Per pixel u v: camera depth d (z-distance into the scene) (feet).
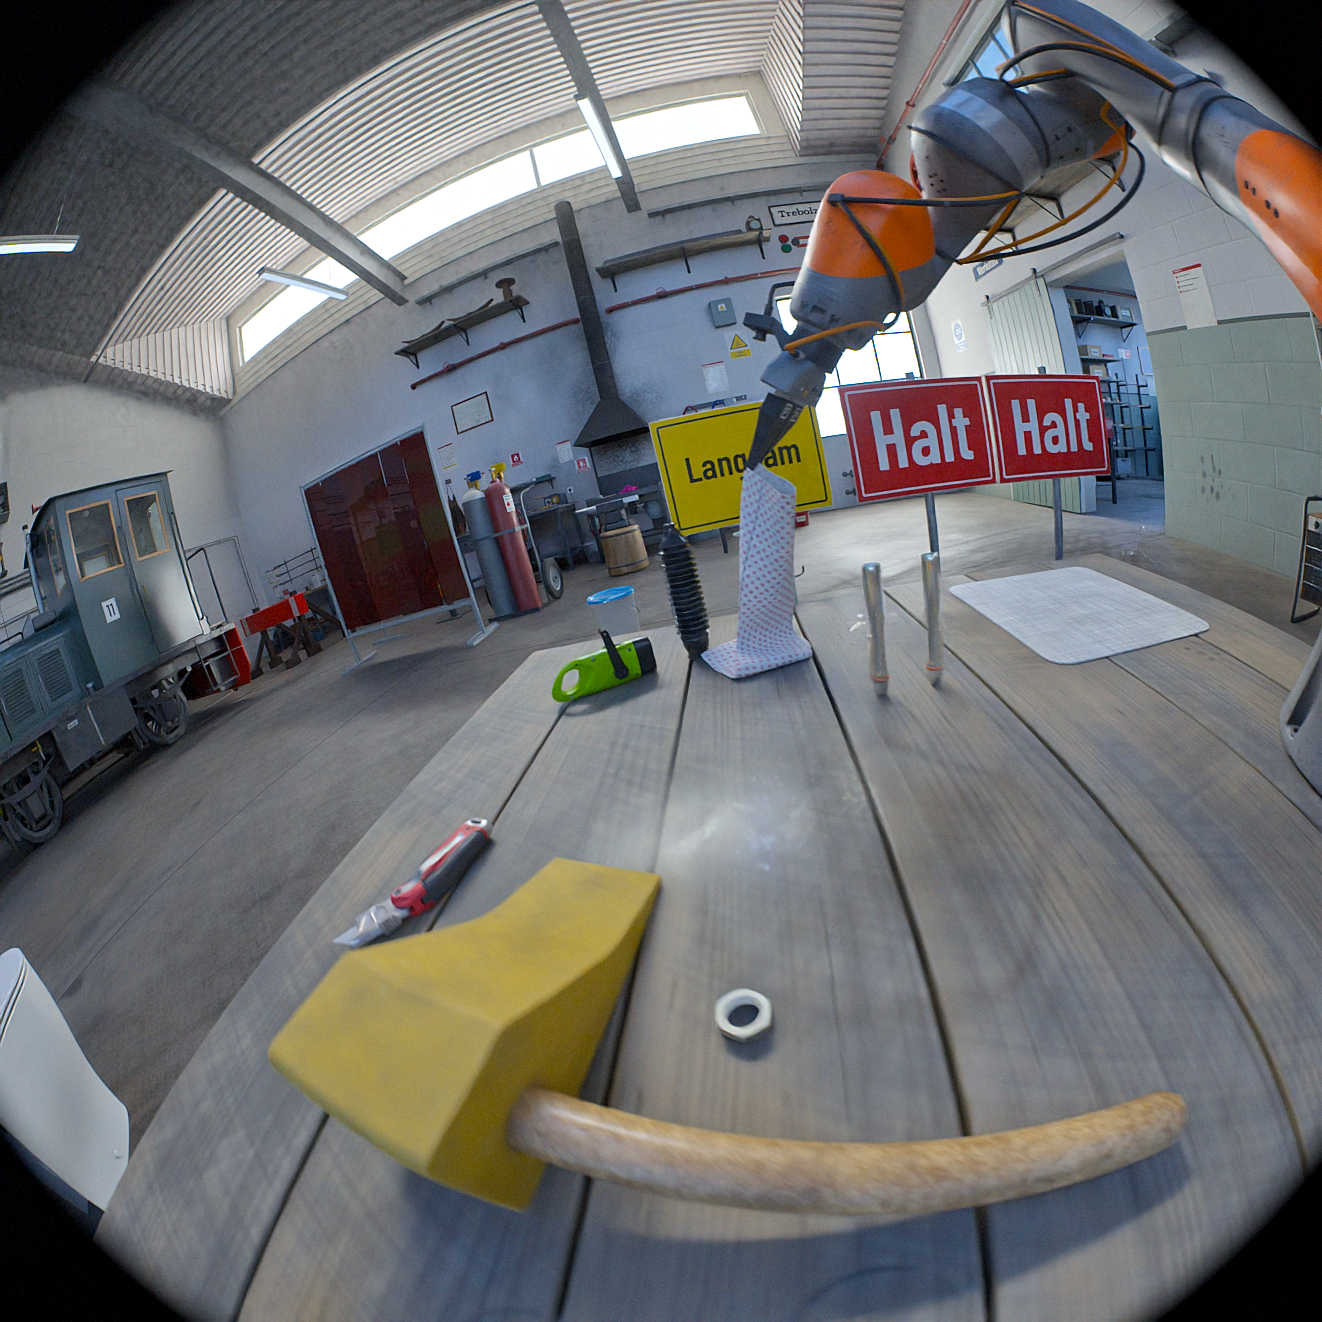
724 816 1.165
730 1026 0.620
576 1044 0.565
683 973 0.766
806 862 0.955
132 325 11.163
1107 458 3.053
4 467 6.440
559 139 15.431
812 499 3.668
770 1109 0.493
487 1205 0.368
